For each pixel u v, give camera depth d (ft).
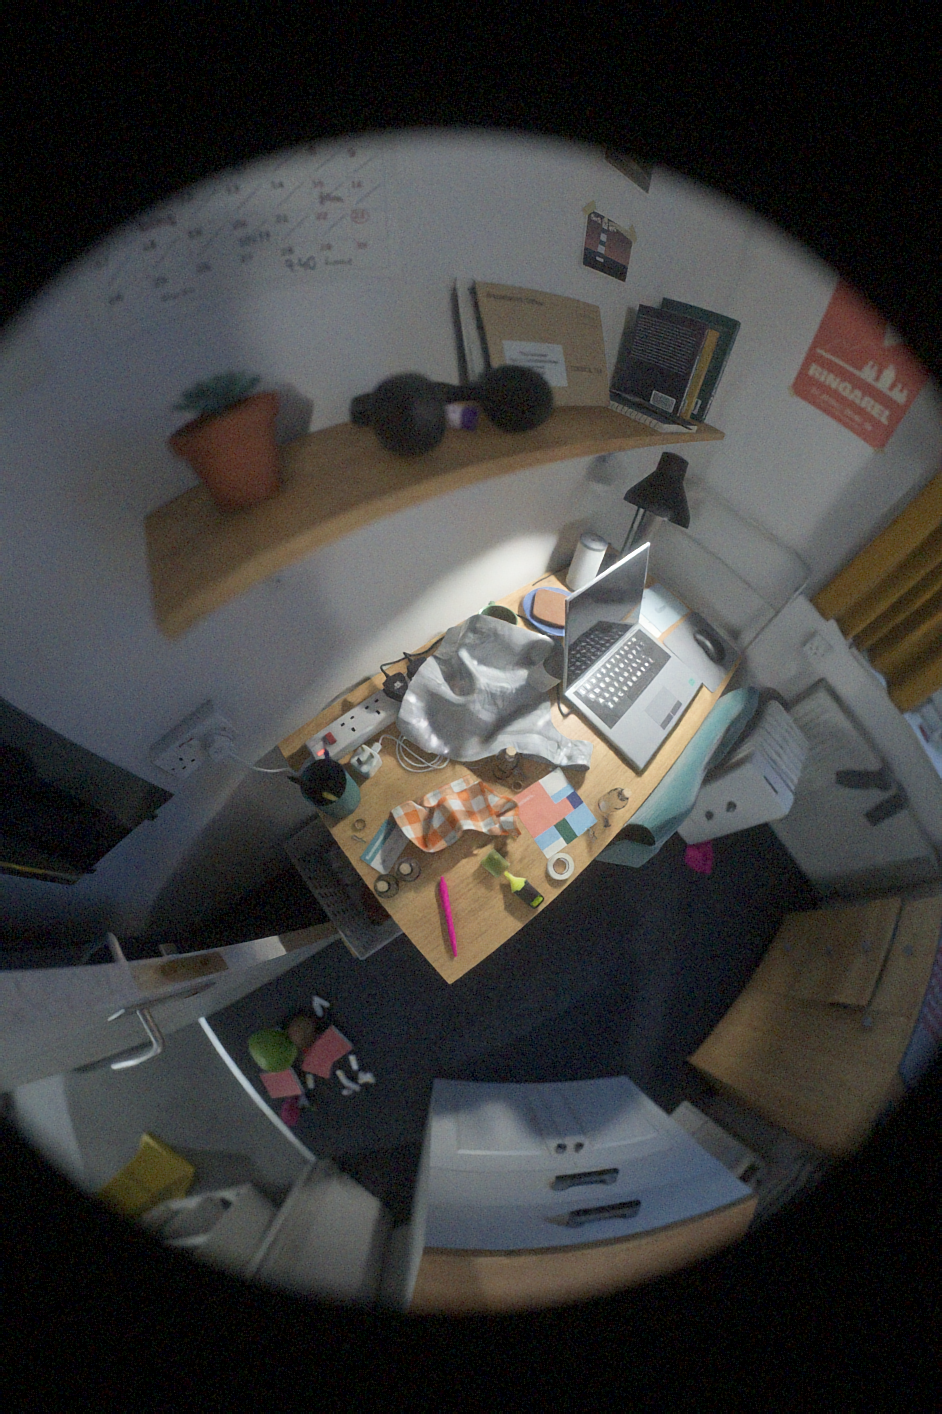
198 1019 2.702
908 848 1.736
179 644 1.240
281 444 0.915
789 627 2.701
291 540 0.619
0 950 0.666
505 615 2.315
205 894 3.086
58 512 0.526
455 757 2.136
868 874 2.344
